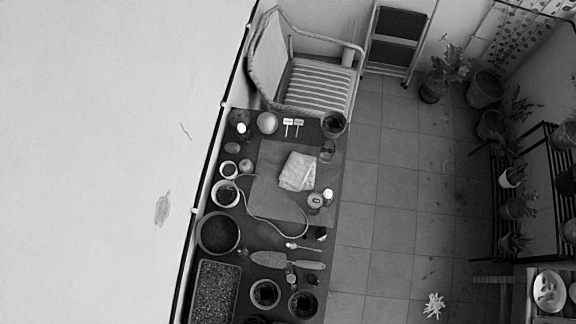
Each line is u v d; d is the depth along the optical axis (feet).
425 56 7.252
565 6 4.495
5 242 1.068
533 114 5.992
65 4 1.203
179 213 3.189
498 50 6.023
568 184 4.052
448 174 6.785
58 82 1.295
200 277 3.547
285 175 4.067
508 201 5.098
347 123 4.392
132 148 2.148
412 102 7.489
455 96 7.546
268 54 5.272
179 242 3.263
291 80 6.099
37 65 1.131
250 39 4.929
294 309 3.405
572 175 3.926
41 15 1.085
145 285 2.525
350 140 7.147
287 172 4.074
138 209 2.335
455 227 6.337
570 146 4.257
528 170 6.022
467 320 5.579
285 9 6.668
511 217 4.985
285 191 4.047
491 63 6.799
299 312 3.298
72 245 1.544
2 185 1.036
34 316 1.234
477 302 5.704
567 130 4.316
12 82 1.017
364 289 5.957
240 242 3.829
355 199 6.645
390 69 7.306
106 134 1.806
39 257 1.270
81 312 1.610
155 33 2.158
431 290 5.876
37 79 1.149
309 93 5.942
